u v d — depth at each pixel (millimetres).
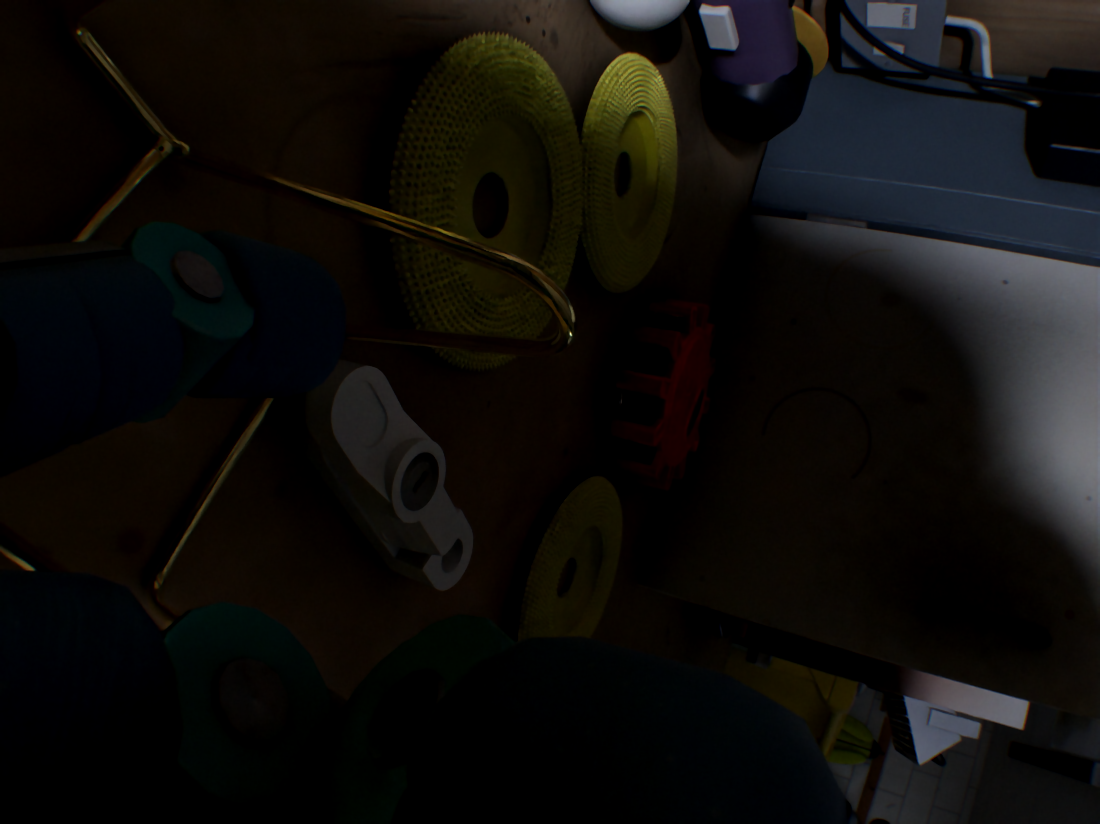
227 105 135
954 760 4631
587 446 355
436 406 231
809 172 549
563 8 244
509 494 290
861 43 517
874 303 487
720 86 369
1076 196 457
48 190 106
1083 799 2757
